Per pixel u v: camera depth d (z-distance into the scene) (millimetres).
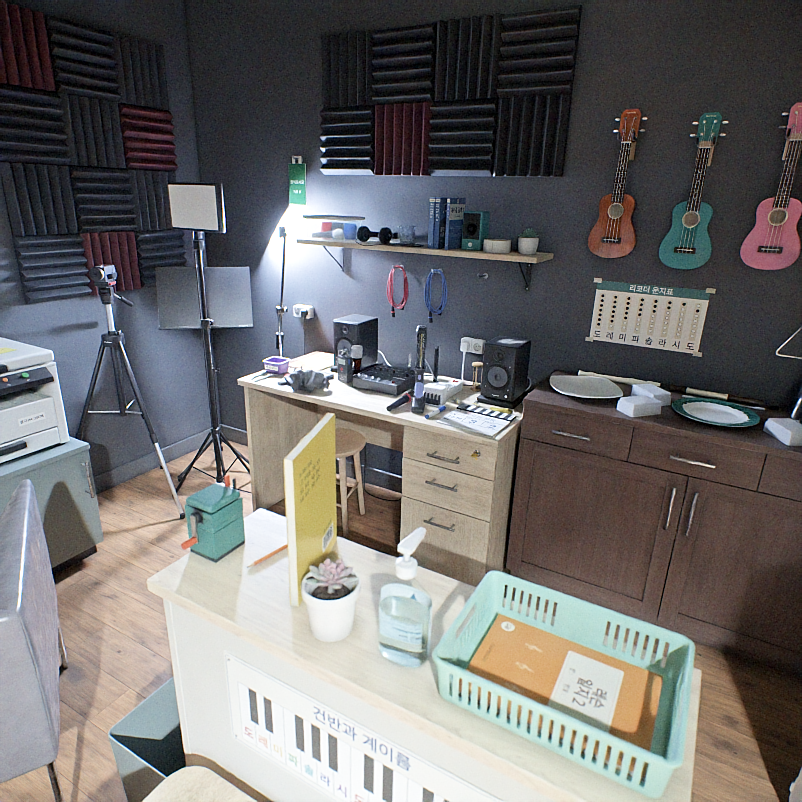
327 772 921
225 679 1002
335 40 2601
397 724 808
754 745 1759
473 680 753
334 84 2659
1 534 1481
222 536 1087
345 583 944
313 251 3028
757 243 1976
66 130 2575
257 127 2982
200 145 3208
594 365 2462
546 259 2332
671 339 2279
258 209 3131
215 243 3362
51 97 2477
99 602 2279
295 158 2860
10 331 2555
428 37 2406
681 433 1908
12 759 1273
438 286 2723
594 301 2387
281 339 3092
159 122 2957
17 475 2141
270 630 925
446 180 2557
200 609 974
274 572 1066
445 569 2389
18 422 2177
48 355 2228
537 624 946
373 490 3205
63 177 2601
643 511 2069
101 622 2175
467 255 2353
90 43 2575
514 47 2223
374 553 1132
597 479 2121
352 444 2705
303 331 3218
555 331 2505
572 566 2276
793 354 2091
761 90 1924
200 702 1068
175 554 2592
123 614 2219
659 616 2144
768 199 1931
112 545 2644
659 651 854
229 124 3066
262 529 1201
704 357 2240
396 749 819
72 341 2811
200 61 3044
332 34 2588
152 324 3191
